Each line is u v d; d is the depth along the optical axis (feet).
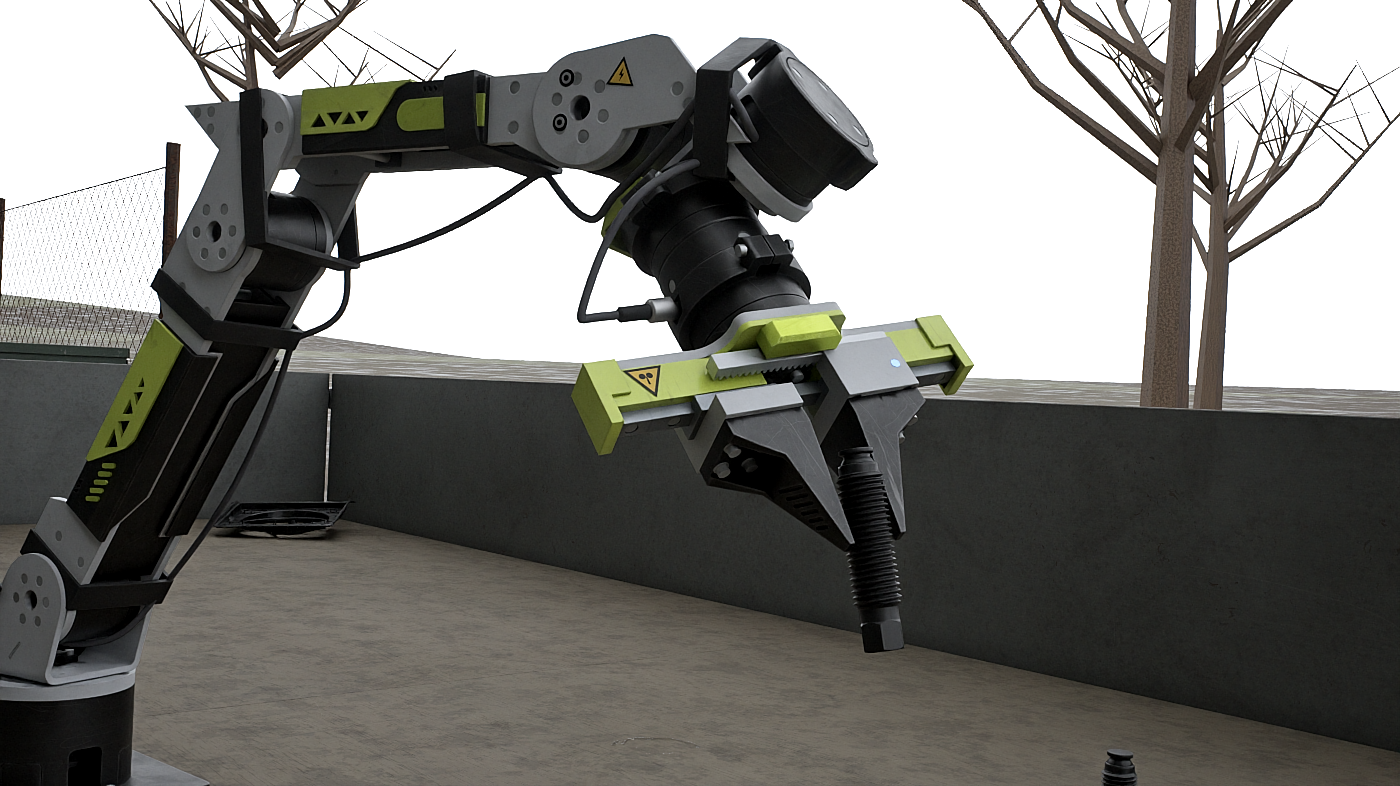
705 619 5.566
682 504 6.239
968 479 5.012
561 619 5.421
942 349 2.119
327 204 2.687
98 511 2.679
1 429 7.755
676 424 1.907
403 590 5.987
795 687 4.350
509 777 3.227
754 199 2.074
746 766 3.409
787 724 3.859
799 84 1.999
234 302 2.579
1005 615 4.866
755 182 2.030
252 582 6.032
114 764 2.848
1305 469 4.067
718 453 1.878
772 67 2.030
